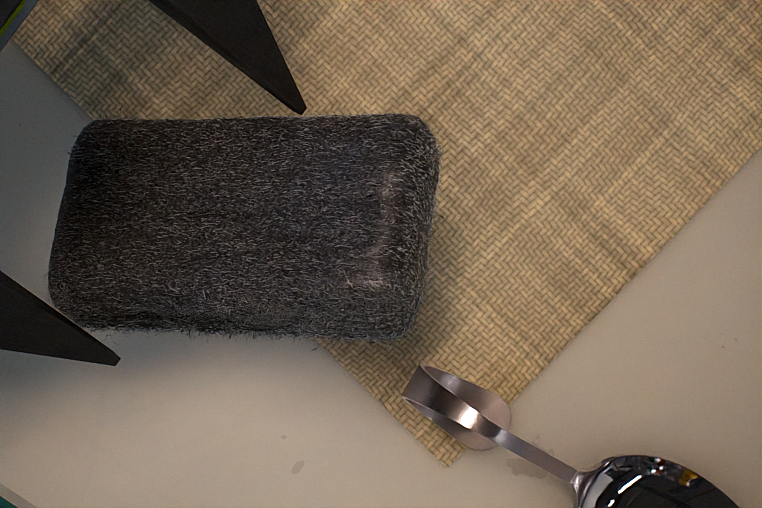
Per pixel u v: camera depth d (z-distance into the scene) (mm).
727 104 573
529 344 570
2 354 572
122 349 572
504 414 567
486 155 572
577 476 553
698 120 572
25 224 574
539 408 571
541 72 573
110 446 571
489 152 572
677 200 572
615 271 571
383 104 573
